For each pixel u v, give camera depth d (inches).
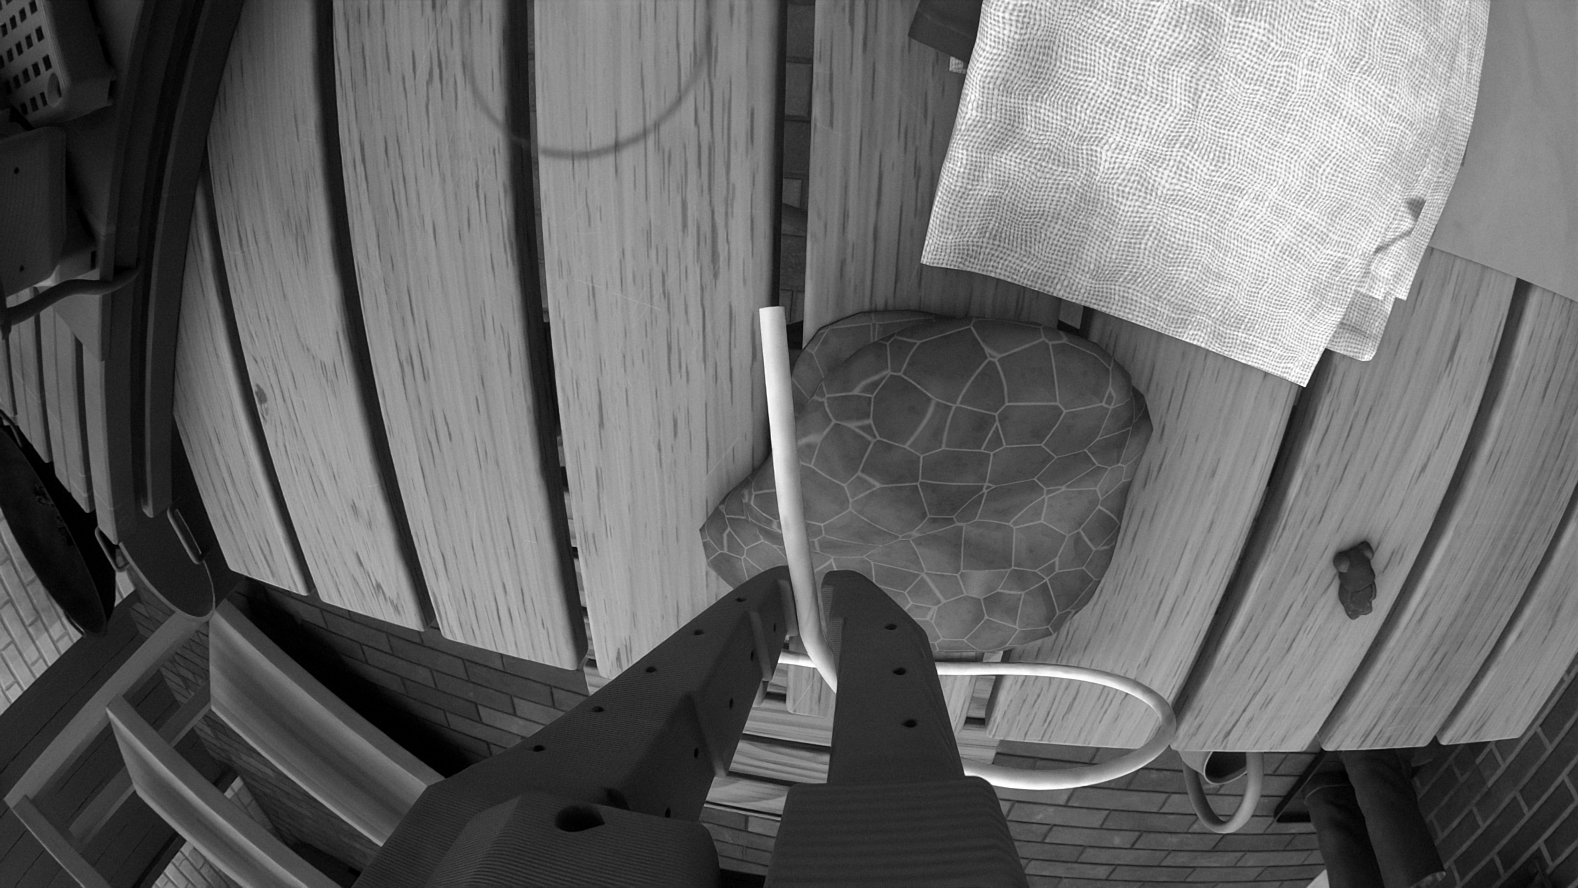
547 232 6.62
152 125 5.67
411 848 2.34
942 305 6.23
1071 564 6.27
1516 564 5.86
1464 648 6.56
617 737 3.19
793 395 6.72
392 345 7.60
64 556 48.75
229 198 7.10
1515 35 3.47
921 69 5.31
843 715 3.19
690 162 6.06
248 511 9.73
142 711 68.80
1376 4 3.51
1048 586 6.36
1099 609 7.38
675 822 2.14
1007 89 4.69
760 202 6.12
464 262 6.93
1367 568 6.11
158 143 6.15
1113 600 7.29
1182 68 4.36
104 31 4.38
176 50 5.51
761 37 5.43
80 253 5.46
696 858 1.99
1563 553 5.58
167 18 4.88
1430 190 4.25
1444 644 6.61
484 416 7.79
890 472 5.55
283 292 7.58
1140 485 6.61
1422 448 5.66
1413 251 4.72
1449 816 34.83
